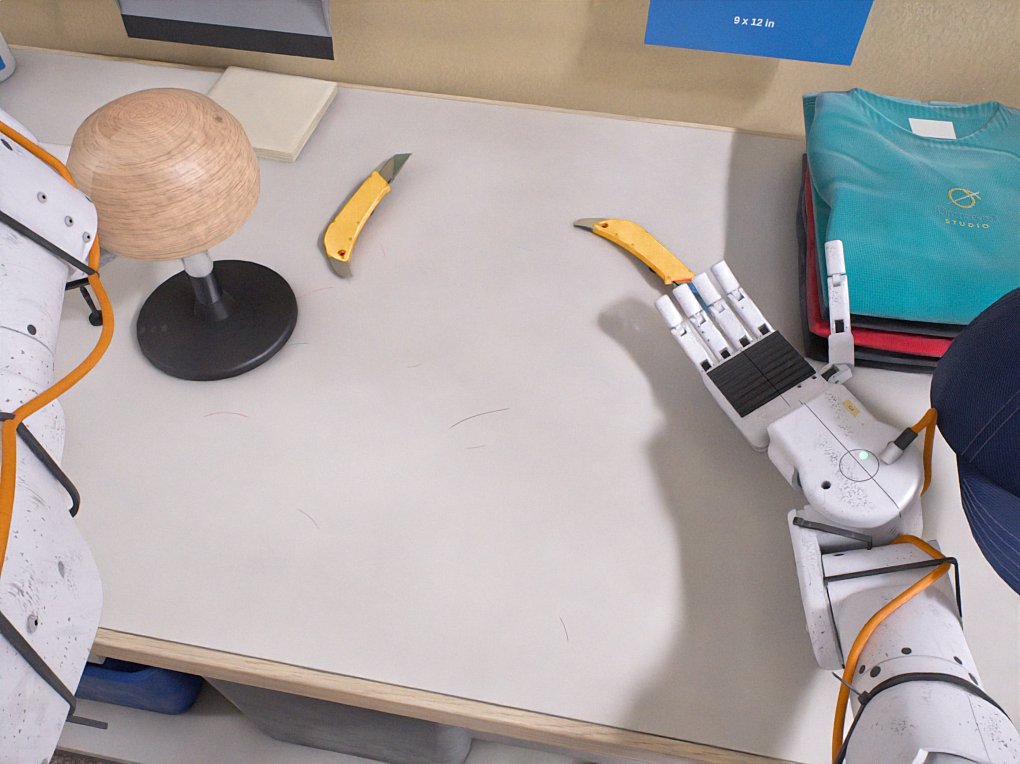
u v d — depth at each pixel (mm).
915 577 573
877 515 590
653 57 1053
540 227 957
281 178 1006
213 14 1044
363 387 817
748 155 1038
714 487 752
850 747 496
